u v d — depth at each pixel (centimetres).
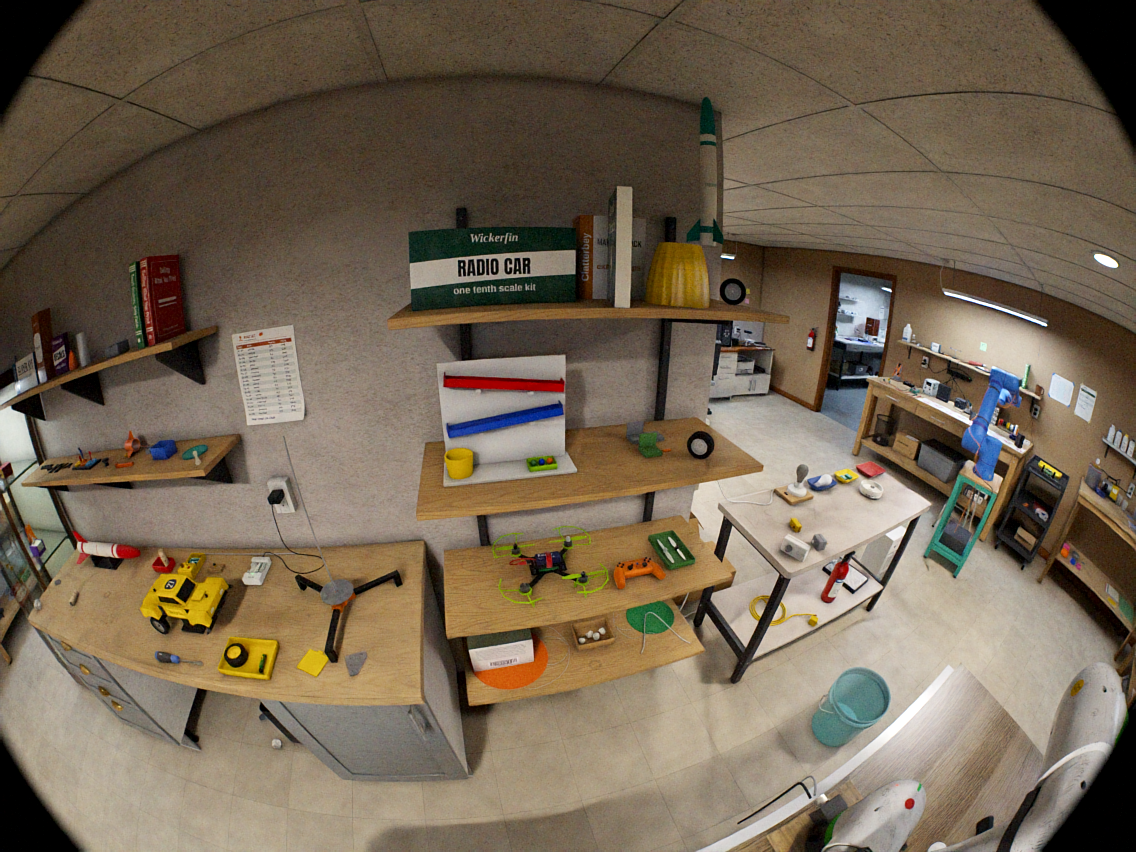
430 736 87.3
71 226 46.7
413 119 79.6
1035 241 76.1
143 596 75.7
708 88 79.7
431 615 118.9
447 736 93.1
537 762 124.7
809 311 487.9
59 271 50.1
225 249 77.8
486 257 74.5
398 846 80.9
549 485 91.6
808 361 505.4
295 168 75.9
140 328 61.6
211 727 101.1
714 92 81.6
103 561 80.3
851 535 134.9
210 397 91.3
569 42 62.5
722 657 171.2
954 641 135.5
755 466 98.8
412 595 102.6
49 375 53.5
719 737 129.5
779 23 40.7
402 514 122.1
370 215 87.5
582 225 84.4
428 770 98.8
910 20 20.4
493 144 87.8
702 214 87.0
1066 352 133.1
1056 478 141.2
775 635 156.4
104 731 55.9
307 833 73.6
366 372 103.1
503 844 88.8
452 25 51.7
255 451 101.6
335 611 87.7
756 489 321.0
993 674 99.4
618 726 140.8
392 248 92.5
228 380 91.6
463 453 96.1
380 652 82.9
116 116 26.4
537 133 89.0
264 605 89.5
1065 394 139.7
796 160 125.4
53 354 53.7
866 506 152.7
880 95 51.9
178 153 59.2
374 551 118.9
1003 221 82.5
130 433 78.5
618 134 93.3
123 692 58.4
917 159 77.4
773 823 44.0
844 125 77.8
